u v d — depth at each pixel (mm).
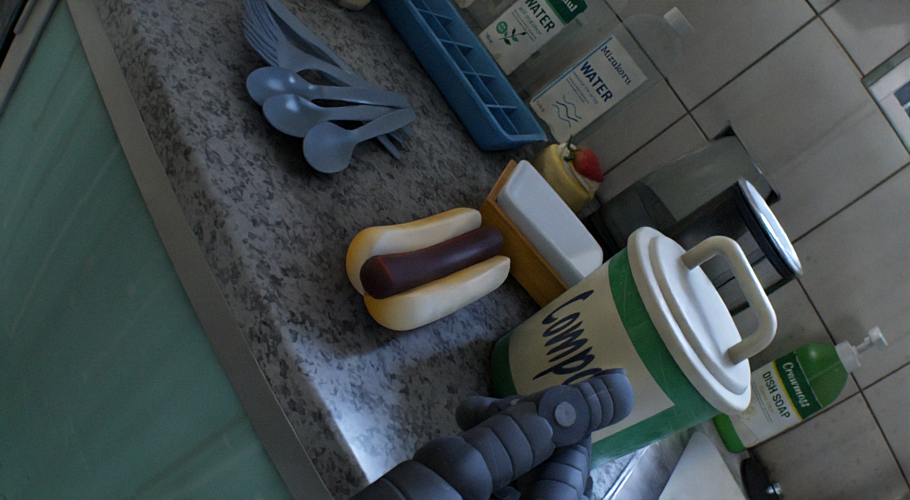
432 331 432
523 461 169
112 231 447
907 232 649
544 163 694
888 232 662
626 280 388
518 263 538
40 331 532
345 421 333
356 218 441
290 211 395
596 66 723
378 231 367
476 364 446
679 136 782
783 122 714
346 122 500
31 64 499
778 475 752
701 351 359
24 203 524
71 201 476
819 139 694
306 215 404
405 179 517
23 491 617
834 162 688
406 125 540
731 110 745
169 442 440
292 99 442
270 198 388
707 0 741
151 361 438
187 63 399
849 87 668
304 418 336
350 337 372
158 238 417
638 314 373
